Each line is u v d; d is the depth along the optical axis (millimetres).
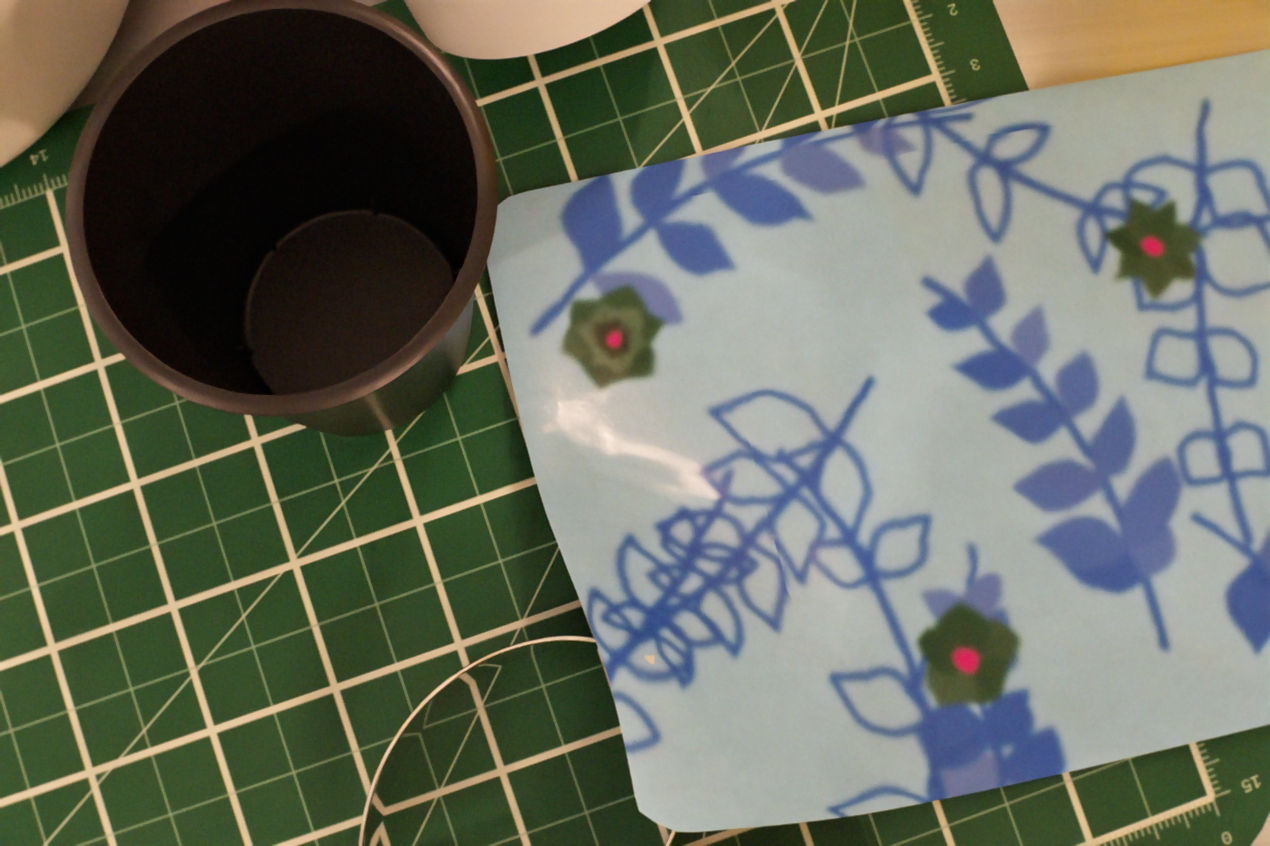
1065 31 447
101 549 428
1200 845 416
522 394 427
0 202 440
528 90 443
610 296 434
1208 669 419
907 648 420
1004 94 442
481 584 426
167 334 376
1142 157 440
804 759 406
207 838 418
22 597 426
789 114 442
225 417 432
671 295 434
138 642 424
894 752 413
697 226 436
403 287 433
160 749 421
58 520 429
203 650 424
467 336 418
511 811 418
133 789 419
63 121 443
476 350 434
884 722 415
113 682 423
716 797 392
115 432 432
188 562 427
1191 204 438
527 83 443
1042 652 421
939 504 426
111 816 419
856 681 416
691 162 439
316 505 429
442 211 414
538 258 434
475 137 351
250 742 421
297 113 393
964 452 428
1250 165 441
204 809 419
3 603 426
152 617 425
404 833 418
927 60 443
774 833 417
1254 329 434
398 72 366
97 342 435
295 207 429
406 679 423
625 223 436
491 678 423
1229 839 416
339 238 435
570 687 422
